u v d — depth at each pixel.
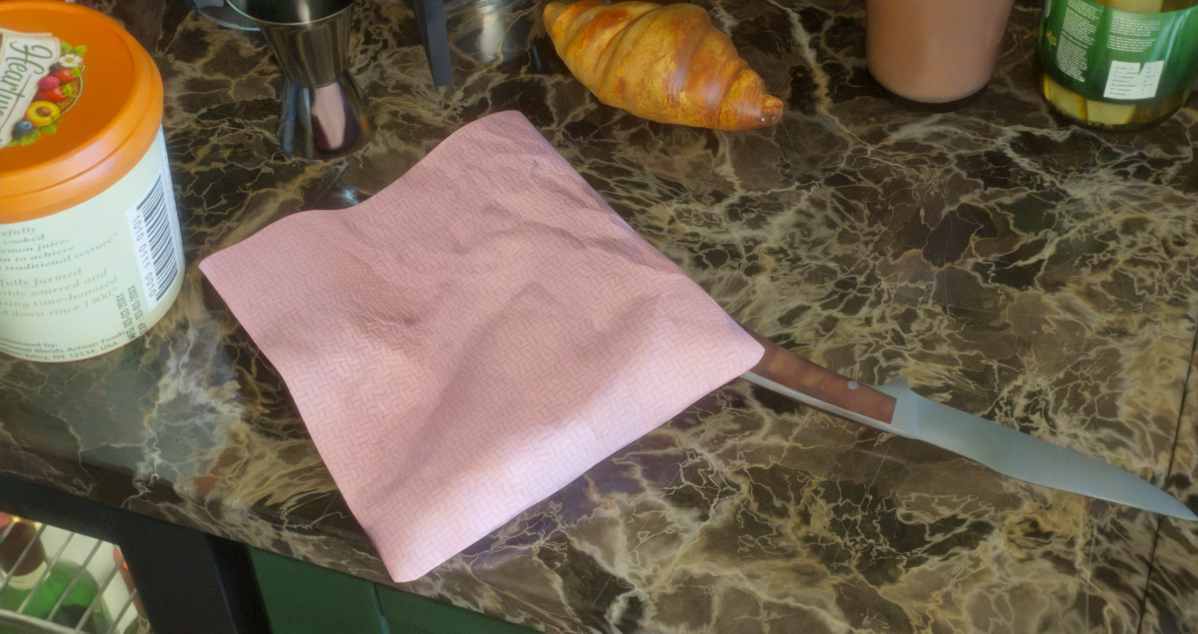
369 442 0.741
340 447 0.737
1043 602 0.689
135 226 0.743
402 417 0.749
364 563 0.727
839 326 0.780
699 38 0.850
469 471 0.705
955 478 0.727
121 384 0.770
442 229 0.804
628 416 0.715
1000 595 0.691
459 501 0.699
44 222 0.709
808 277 0.799
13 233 0.710
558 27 0.885
